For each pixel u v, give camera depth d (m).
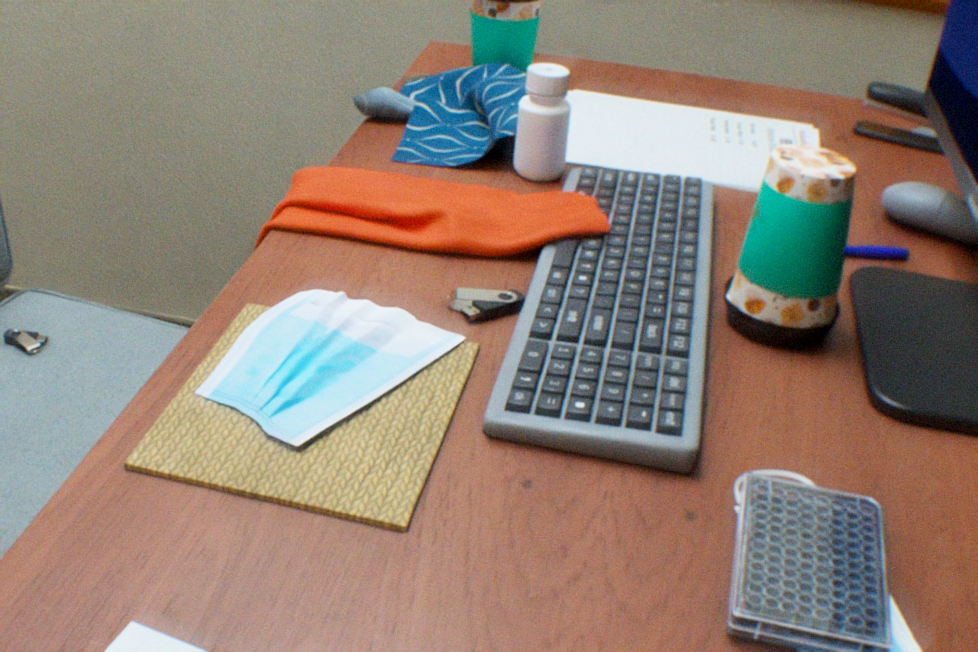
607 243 0.917
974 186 0.760
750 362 0.801
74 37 1.919
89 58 1.929
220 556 0.638
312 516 0.667
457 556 0.635
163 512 0.671
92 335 1.374
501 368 0.778
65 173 2.063
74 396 1.282
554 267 0.889
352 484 0.685
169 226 2.040
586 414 0.712
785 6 1.493
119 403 1.260
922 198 0.966
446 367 0.793
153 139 1.964
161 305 2.131
